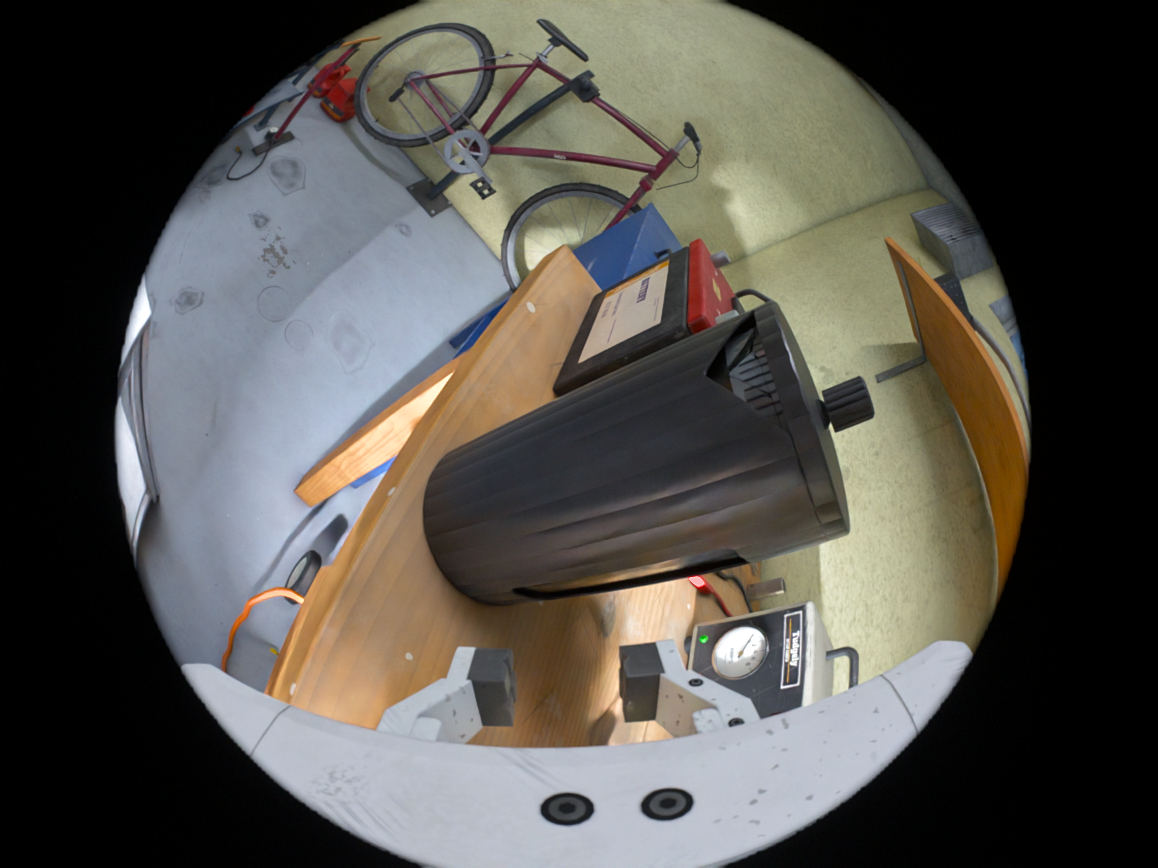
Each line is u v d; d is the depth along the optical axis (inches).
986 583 13.92
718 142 56.18
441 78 55.17
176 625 20.37
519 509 8.22
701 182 61.93
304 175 47.15
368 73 43.66
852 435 31.46
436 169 69.07
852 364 36.46
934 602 17.45
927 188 43.87
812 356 41.25
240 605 28.98
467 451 10.08
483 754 2.38
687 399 6.51
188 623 22.29
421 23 43.53
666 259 18.55
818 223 60.14
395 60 51.27
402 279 59.17
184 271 29.56
